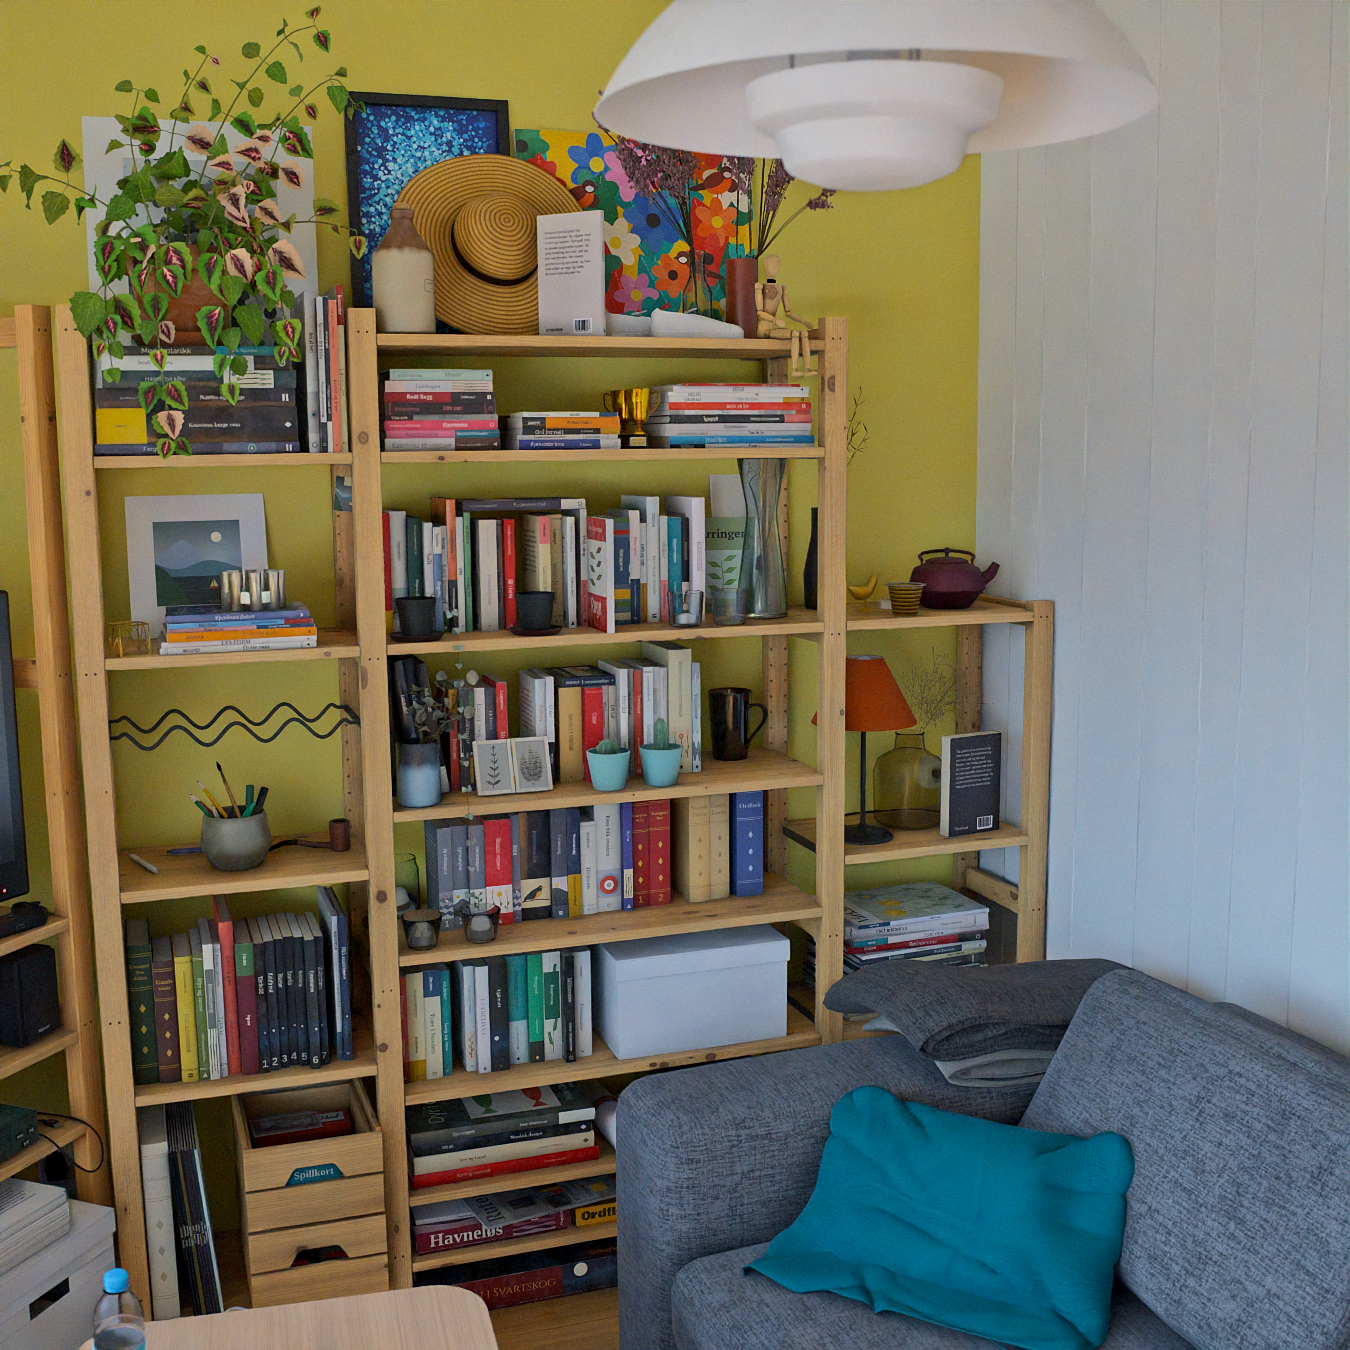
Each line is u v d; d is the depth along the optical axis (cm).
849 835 304.8
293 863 268.5
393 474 288.1
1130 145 272.9
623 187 292.5
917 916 307.4
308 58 273.1
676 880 305.6
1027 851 309.3
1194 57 255.0
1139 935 284.3
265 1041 265.2
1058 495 301.2
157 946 267.4
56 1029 251.7
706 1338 206.2
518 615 299.8
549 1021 286.7
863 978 256.2
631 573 285.8
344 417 254.6
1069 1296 198.4
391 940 267.2
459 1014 286.0
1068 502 298.1
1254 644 250.6
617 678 287.2
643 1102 235.6
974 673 329.9
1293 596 241.4
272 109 272.2
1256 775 251.9
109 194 264.0
